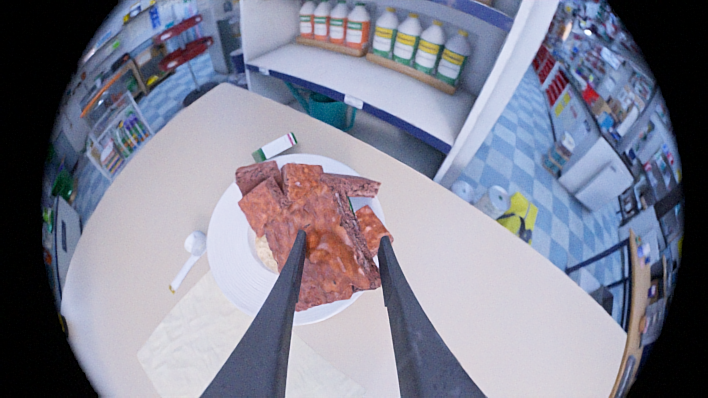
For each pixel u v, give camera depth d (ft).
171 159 1.414
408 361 0.225
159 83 7.582
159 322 0.833
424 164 3.084
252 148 1.514
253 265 1.008
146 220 1.129
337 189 0.466
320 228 0.416
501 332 1.028
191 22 3.615
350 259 0.384
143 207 1.172
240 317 0.964
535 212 3.883
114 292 0.805
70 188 3.141
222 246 1.014
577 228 5.133
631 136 2.645
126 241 1.016
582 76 5.718
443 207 1.410
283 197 1.028
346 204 0.464
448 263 1.226
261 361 0.185
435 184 1.496
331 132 1.648
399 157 3.097
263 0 1.706
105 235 0.979
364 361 0.935
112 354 0.545
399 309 0.289
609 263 4.572
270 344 0.206
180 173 1.354
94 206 3.710
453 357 0.217
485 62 1.836
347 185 0.952
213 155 1.459
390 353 0.964
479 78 2.037
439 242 1.287
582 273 3.709
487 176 5.581
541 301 1.125
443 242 1.289
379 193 1.413
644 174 4.631
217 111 1.731
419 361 0.213
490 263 1.244
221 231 1.050
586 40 5.241
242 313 0.977
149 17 4.090
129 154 3.057
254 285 0.954
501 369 0.910
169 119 5.854
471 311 1.092
